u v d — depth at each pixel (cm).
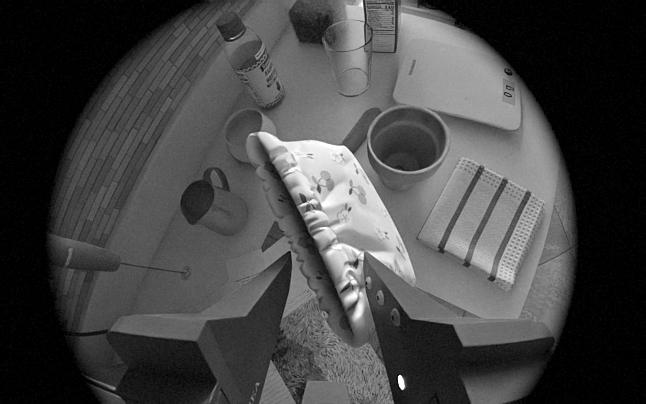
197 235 44.0
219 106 44.3
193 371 5.5
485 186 32.3
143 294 45.0
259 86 38.8
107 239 36.6
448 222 32.9
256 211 41.9
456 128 35.9
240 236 41.7
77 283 33.8
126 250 39.4
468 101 34.4
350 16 45.6
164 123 37.4
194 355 5.1
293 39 47.8
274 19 44.6
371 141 30.3
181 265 43.8
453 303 31.8
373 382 32.2
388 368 9.1
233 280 40.4
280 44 48.4
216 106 43.7
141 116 33.2
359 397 32.2
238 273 40.4
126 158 34.1
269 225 40.8
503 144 33.6
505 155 33.3
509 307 29.8
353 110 40.9
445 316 7.0
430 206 34.9
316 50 45.6
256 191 42.6
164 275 44.4
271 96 41.7
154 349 5.1
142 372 5.8
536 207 29.7
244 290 8.8
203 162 47.0
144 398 5.2
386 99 39.8
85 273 34.7
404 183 29.4
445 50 36.9
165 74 33.4
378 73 41.1
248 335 7.6
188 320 5.3
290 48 47.4
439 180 35.2
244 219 40.9
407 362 7.3
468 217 32.5
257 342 8.4
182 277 43.2
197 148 44.4
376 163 28.5
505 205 31.4
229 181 44.5
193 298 41.9
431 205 34.9
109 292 39.0
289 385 34.9
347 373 33.2
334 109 41.8
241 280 40.0
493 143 34.1
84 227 32.0
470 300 31.3
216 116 44.9
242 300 8.2
